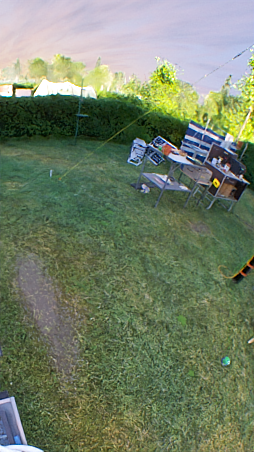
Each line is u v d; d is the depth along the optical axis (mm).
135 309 1469
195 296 1535
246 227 2393
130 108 3060
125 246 1849
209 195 2851
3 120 3123
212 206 2606
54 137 3848
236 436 858
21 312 1461
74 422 1067
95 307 1454
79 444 989
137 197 2427
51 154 3178
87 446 983
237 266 1793
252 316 1401
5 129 3292
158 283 1609
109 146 3738
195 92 22653
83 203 2246
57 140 3611
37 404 1120
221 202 2808
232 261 1815
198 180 2088
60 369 1241
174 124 3386
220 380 1116
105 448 973
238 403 984
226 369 1155
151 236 1943
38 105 2995
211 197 2819
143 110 3139
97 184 2547
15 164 2878
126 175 2843
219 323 1376
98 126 3457
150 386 1154
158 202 2386
